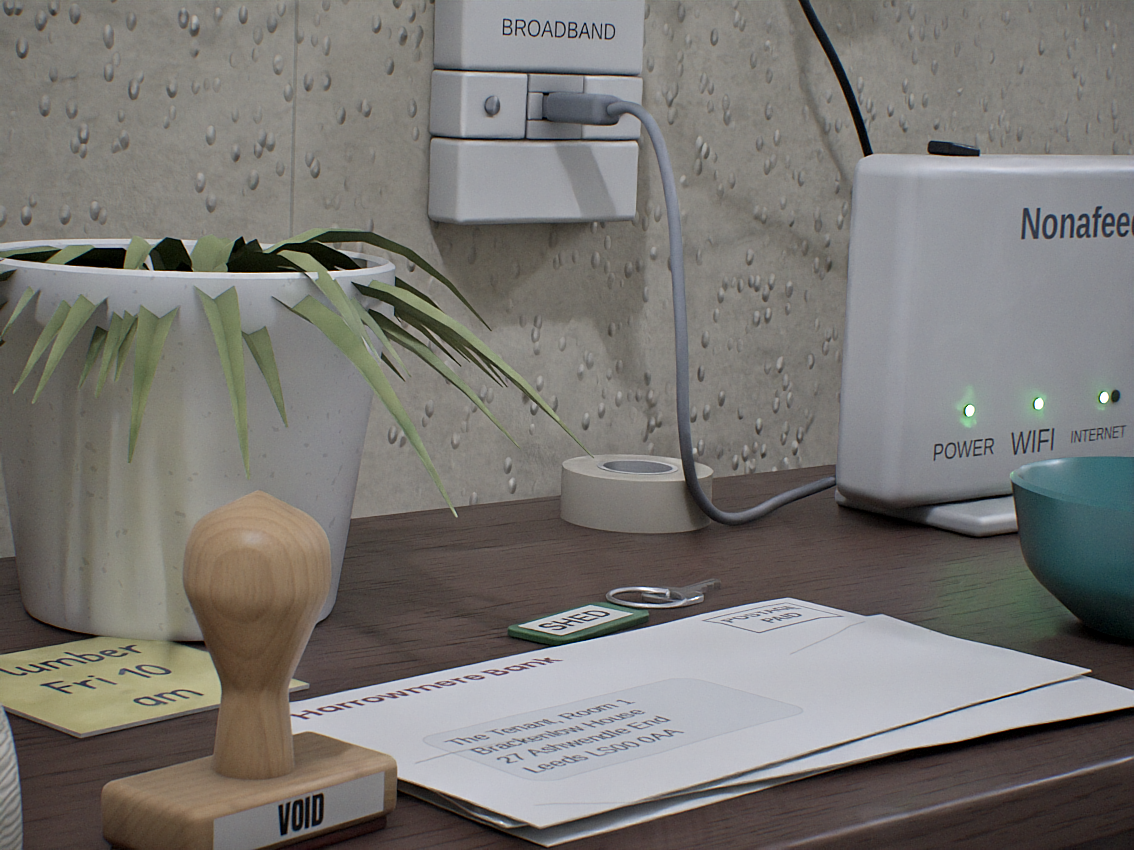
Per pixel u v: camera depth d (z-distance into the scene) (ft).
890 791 1.910
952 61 3.480
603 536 2.850
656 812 1.827
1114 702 2.163
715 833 1.791
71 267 2.184
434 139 2.899
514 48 2.883
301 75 2.783
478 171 2.876
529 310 3.049
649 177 3.144
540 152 2.931
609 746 1.926
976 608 2.557
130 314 2.171
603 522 2.883
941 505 2.991
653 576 2.647
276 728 1.695
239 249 2.470
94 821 1.758
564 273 3.076
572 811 1.769
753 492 3.172
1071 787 1.986
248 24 2.728
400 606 2.460
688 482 2.858
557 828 1.774
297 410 2.250
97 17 2.607
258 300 2.191
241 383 2.042
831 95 3.334
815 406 3.404
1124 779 2.031
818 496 3.162
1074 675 2.224
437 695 2.053
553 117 2.910
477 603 2.487
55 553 2.274
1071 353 3.089
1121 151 3.757
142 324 2.139
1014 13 3.551
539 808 1.769
